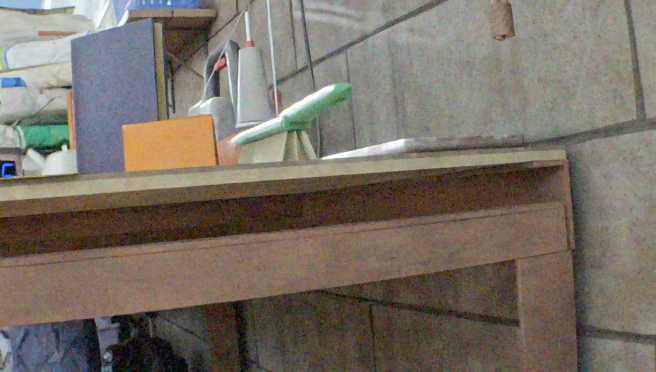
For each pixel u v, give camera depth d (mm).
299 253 619
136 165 806
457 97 958
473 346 963
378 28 1133
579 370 777
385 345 1186
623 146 701
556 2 769
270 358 1698
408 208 1046
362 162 650
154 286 566
